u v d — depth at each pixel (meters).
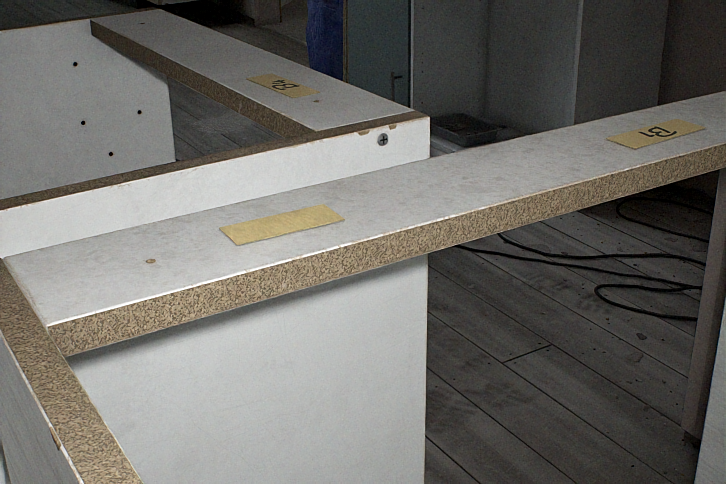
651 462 1.689
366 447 0.737
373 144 0.640
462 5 3.261
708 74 2.641
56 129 1.010
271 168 0.602
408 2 3.184
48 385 0.359
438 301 2.250
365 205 0.515
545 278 2.349
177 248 0.468
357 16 3.479
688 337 2.079
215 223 0.496
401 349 0.721
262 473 0.687
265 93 0.717
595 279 2.341
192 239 0.478
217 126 3.496
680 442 1.740
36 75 0.978
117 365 0.590
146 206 0.564
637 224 2.638
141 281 0.436
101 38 0.970
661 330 2.109
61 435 0.330
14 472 0.479
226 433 0.656
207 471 0.659
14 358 0.377
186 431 0.637
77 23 0.983
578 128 0.630
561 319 2.163
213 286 0.438
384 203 0.517
